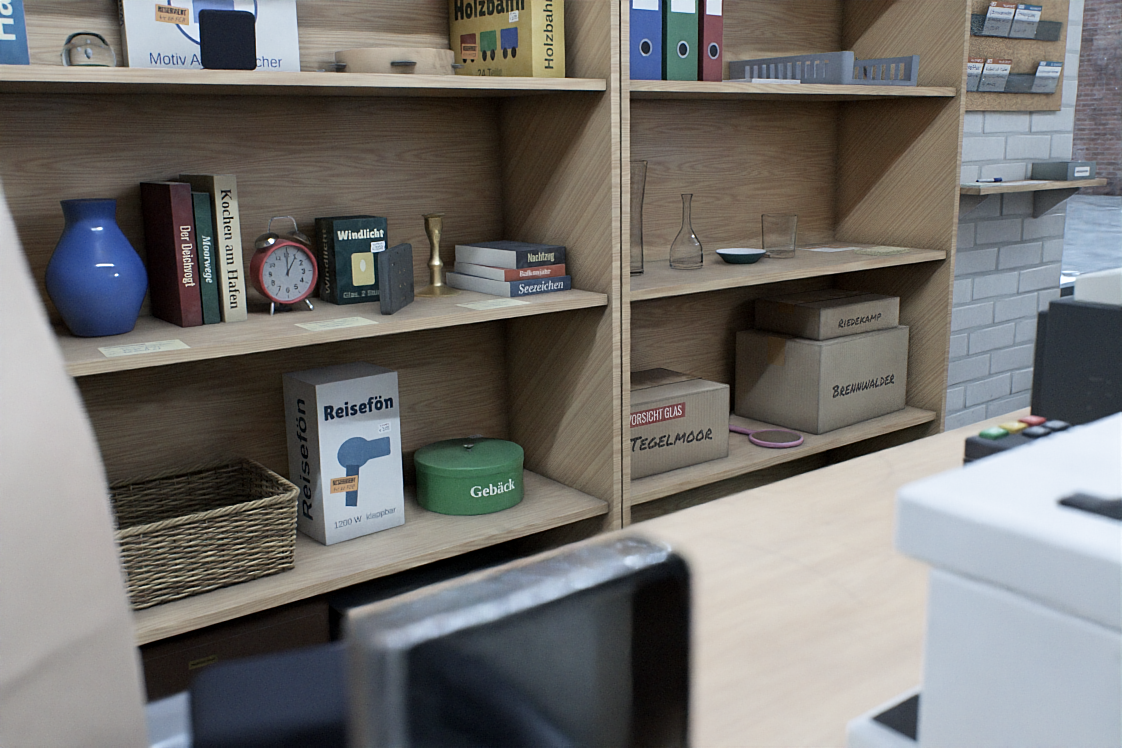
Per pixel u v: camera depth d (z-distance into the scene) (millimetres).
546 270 1871
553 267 1878
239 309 1624
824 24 2536
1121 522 320
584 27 1797
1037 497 345
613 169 1794
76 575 274
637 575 189
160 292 1637
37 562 262
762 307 2462
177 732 437
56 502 267
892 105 2494
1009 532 325
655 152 2282
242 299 1625
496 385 2129
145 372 1710
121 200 1646
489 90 1708
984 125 3039
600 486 1943
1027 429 689
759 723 423
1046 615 319
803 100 2510
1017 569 325
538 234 1986
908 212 2500
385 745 164
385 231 1790
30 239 1578
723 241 2449
